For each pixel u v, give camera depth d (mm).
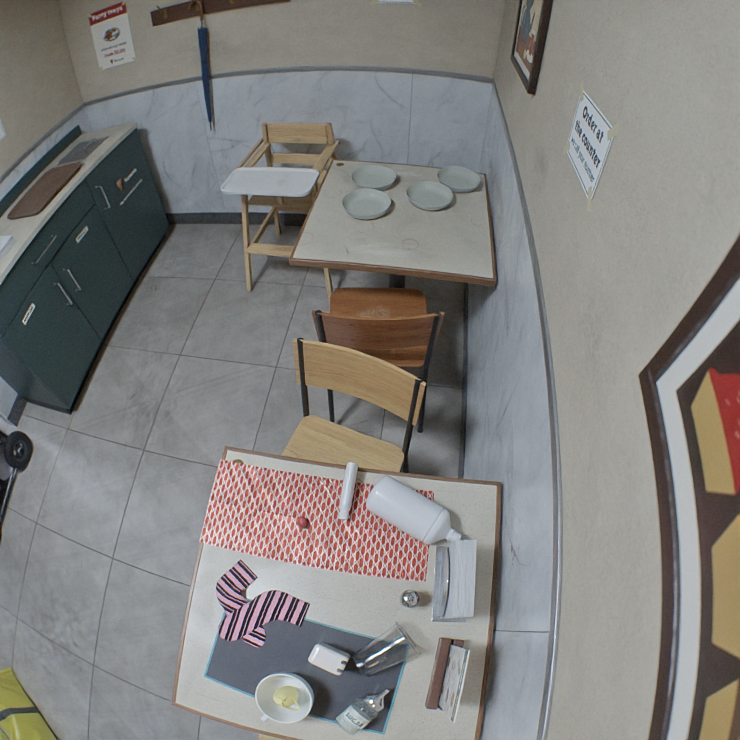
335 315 1258
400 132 2085
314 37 1642
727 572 221
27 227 1385
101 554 1518
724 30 211
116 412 1926
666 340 370
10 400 1773
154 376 2054
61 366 1727
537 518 758
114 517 1625
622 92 479
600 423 558
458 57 1672
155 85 1829
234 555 917
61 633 1258
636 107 444
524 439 937
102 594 1413
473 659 793
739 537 220
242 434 1899
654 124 403
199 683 726
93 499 1660
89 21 1373
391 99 1922
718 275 282
